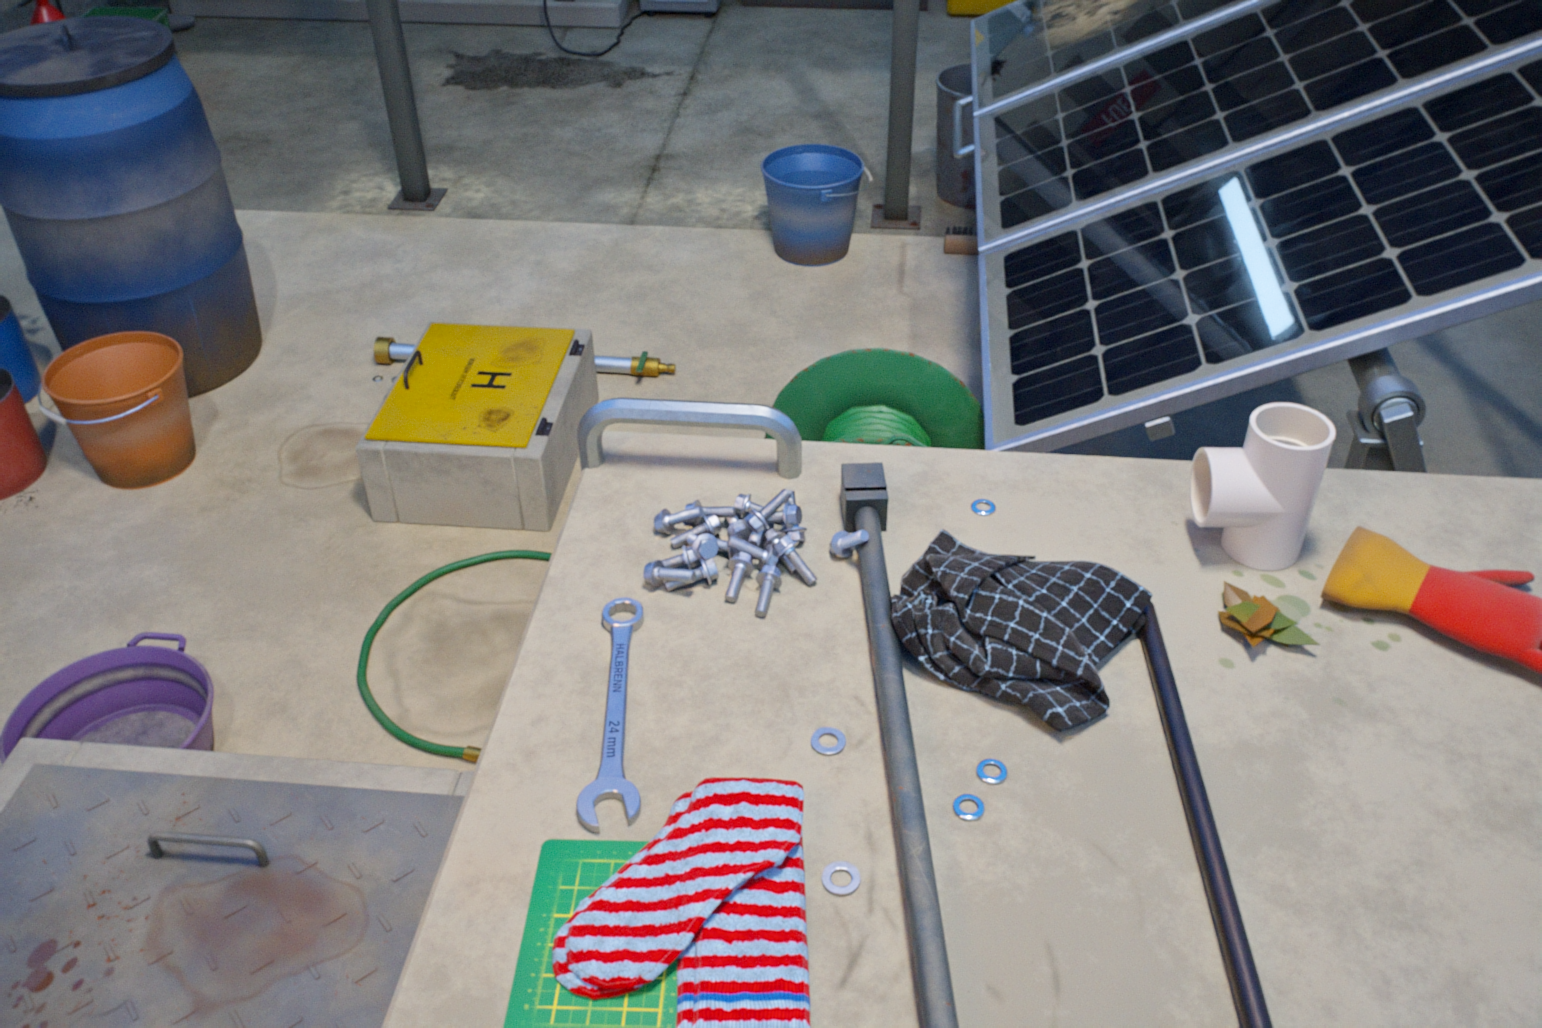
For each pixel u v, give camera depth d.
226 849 1.714
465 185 4.302
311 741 2.450
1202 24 3.042
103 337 3.072
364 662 2.584
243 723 2.486
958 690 1.212
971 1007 0.965
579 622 1.286
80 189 2.953
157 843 1.693
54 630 2.687
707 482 1.459
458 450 2.816
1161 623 1.279
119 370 3.119
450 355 3.090
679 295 3.732
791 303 3.693
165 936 1.614
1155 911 1.027
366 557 2.857
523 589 2.773
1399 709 1.189
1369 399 1.940
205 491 3.043
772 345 3.520
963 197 4.123
